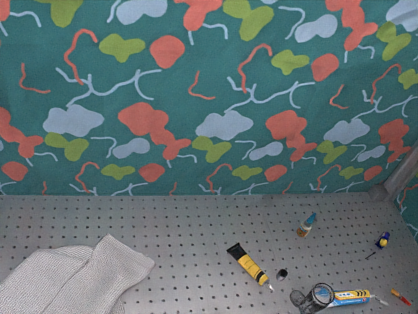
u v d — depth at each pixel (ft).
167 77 1.999
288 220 2.830
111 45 1.795
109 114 2.123
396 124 2.596
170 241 2.504
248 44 1.919
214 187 2.805
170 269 2.349
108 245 2.326
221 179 2.746
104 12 1.657
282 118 2.371
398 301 2.445
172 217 2.653
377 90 2.308
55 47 1.744
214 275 2.376
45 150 2.247
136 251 2.397
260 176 2.795
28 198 2.519
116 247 2.345
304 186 2.994
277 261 2.539
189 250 2.480
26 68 1.798
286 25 1.862
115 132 2.235
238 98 2.190
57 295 2.045
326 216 2.931
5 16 1.569
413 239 2.913
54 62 1.805
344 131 2.562
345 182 3.056
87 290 2.073
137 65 1.910
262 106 2.267
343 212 2.998
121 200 2.701
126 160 2.434
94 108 2.072
